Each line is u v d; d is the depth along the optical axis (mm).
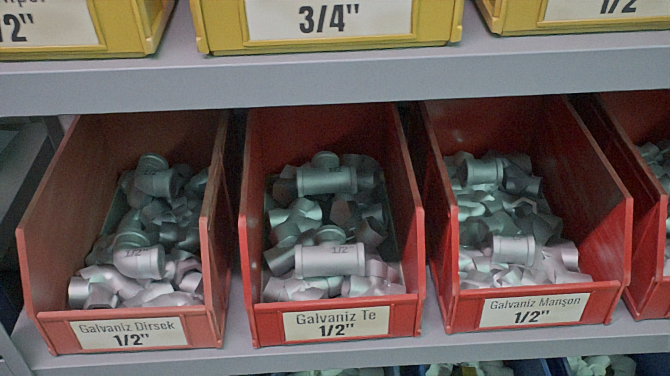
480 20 375
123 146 671
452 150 700
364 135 676
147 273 528
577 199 584
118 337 518
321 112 651
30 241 489
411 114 662
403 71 348
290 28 334
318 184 617
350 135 674
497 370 801
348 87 354
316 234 559
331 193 678
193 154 682
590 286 508
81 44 336
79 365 528
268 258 581
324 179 617
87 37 333
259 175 628
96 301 527
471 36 360
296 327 518
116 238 550
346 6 327
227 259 591
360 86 354
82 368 530
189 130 660
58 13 323
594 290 511
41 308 504
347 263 533
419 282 496
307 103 360
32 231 493
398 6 329
